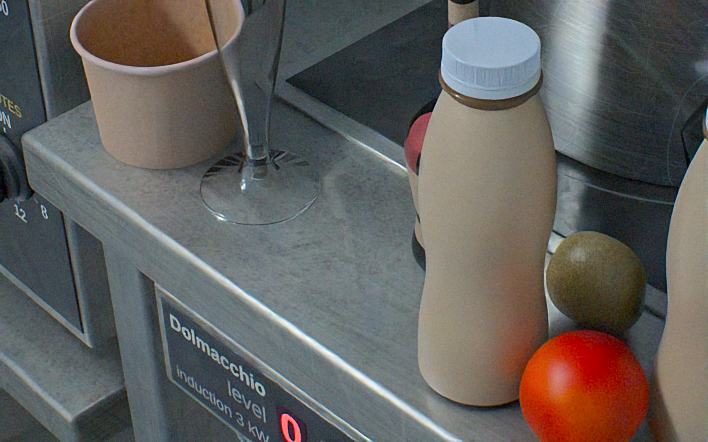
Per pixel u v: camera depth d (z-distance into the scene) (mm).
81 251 976
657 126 774
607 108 782
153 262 782
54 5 885
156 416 938
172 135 804
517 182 599
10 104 951
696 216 573
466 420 655
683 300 592
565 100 798
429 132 612
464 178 598
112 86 789
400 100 867
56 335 1074
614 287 675
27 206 996
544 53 798
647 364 684
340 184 805
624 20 751
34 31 887
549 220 622
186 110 797
